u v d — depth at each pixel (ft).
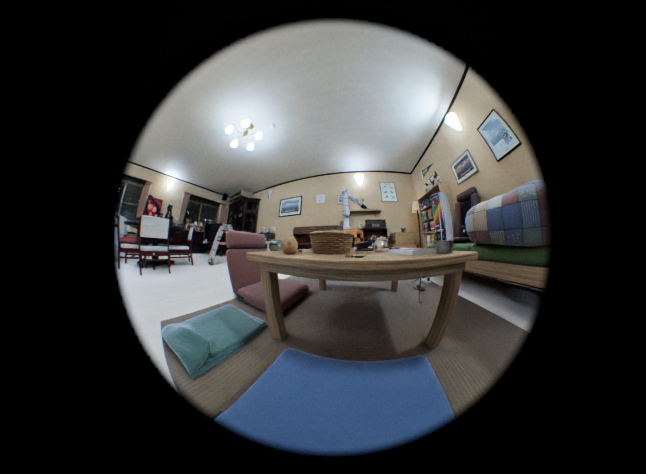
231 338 0.662
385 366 0.461
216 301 1.359
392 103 2.212
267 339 0.965
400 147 5.093
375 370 0.443
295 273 0.987
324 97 2.383
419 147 4.495
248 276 2.284
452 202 3.470
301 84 1.565
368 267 0.730
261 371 0.440
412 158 5.777
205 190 7.007
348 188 8.854
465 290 1.430
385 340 1.019
